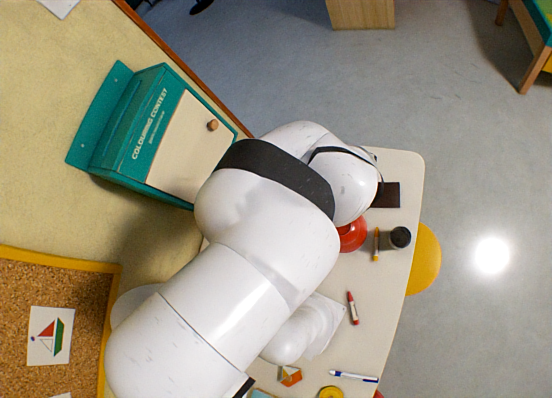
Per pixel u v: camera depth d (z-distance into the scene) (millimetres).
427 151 1084
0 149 239
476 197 935
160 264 630
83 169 394
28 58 242
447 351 795
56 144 338
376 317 520
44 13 234
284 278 143
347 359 511
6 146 248
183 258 713
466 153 1004
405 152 609
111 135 396
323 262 165
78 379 368
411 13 1364
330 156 216
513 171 884
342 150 215
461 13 1212
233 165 177
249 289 130
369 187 210
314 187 195
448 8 1263
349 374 488
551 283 672
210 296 122
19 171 279
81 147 381
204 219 170
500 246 833
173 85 434
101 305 450
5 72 213
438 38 1229
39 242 326
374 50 1375
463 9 1214
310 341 392
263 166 178
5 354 224
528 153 865
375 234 571
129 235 528
